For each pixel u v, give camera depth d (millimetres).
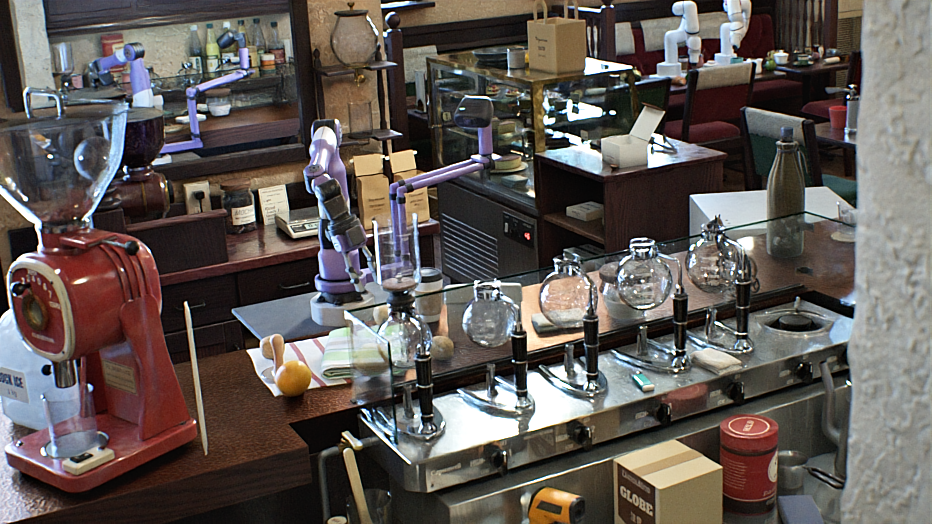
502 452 2078
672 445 2151
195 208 3662
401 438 2118
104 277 1939
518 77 4993
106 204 3172
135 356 2008
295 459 2076
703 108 7262
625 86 6738
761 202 4069
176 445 2068
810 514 2168
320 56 3765
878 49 998
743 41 8868
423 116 7068
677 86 7585
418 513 2182
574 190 5076
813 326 2575
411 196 3626
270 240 3568
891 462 1075
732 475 2218
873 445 1091
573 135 7510
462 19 7931
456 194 5715
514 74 5074
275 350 2354
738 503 2227
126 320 1973
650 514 2042
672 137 7412
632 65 8449
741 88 7327
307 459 2087
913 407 1037
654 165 4644
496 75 5143
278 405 2249
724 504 2253
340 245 2553
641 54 8474
